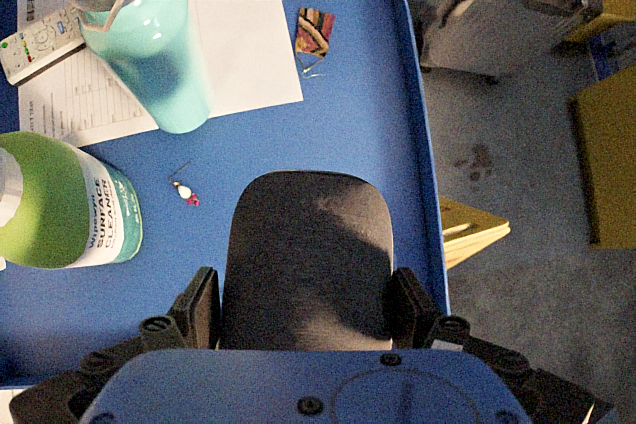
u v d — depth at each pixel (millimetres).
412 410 71
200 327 130
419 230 386
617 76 1165
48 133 338
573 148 1438
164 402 71
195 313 125
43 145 193
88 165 246
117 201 285
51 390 89
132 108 355
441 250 356
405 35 393
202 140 363
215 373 83
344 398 75
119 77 227
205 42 374
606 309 1379
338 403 73
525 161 1389
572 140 1442
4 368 295
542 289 1338
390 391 78
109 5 160
